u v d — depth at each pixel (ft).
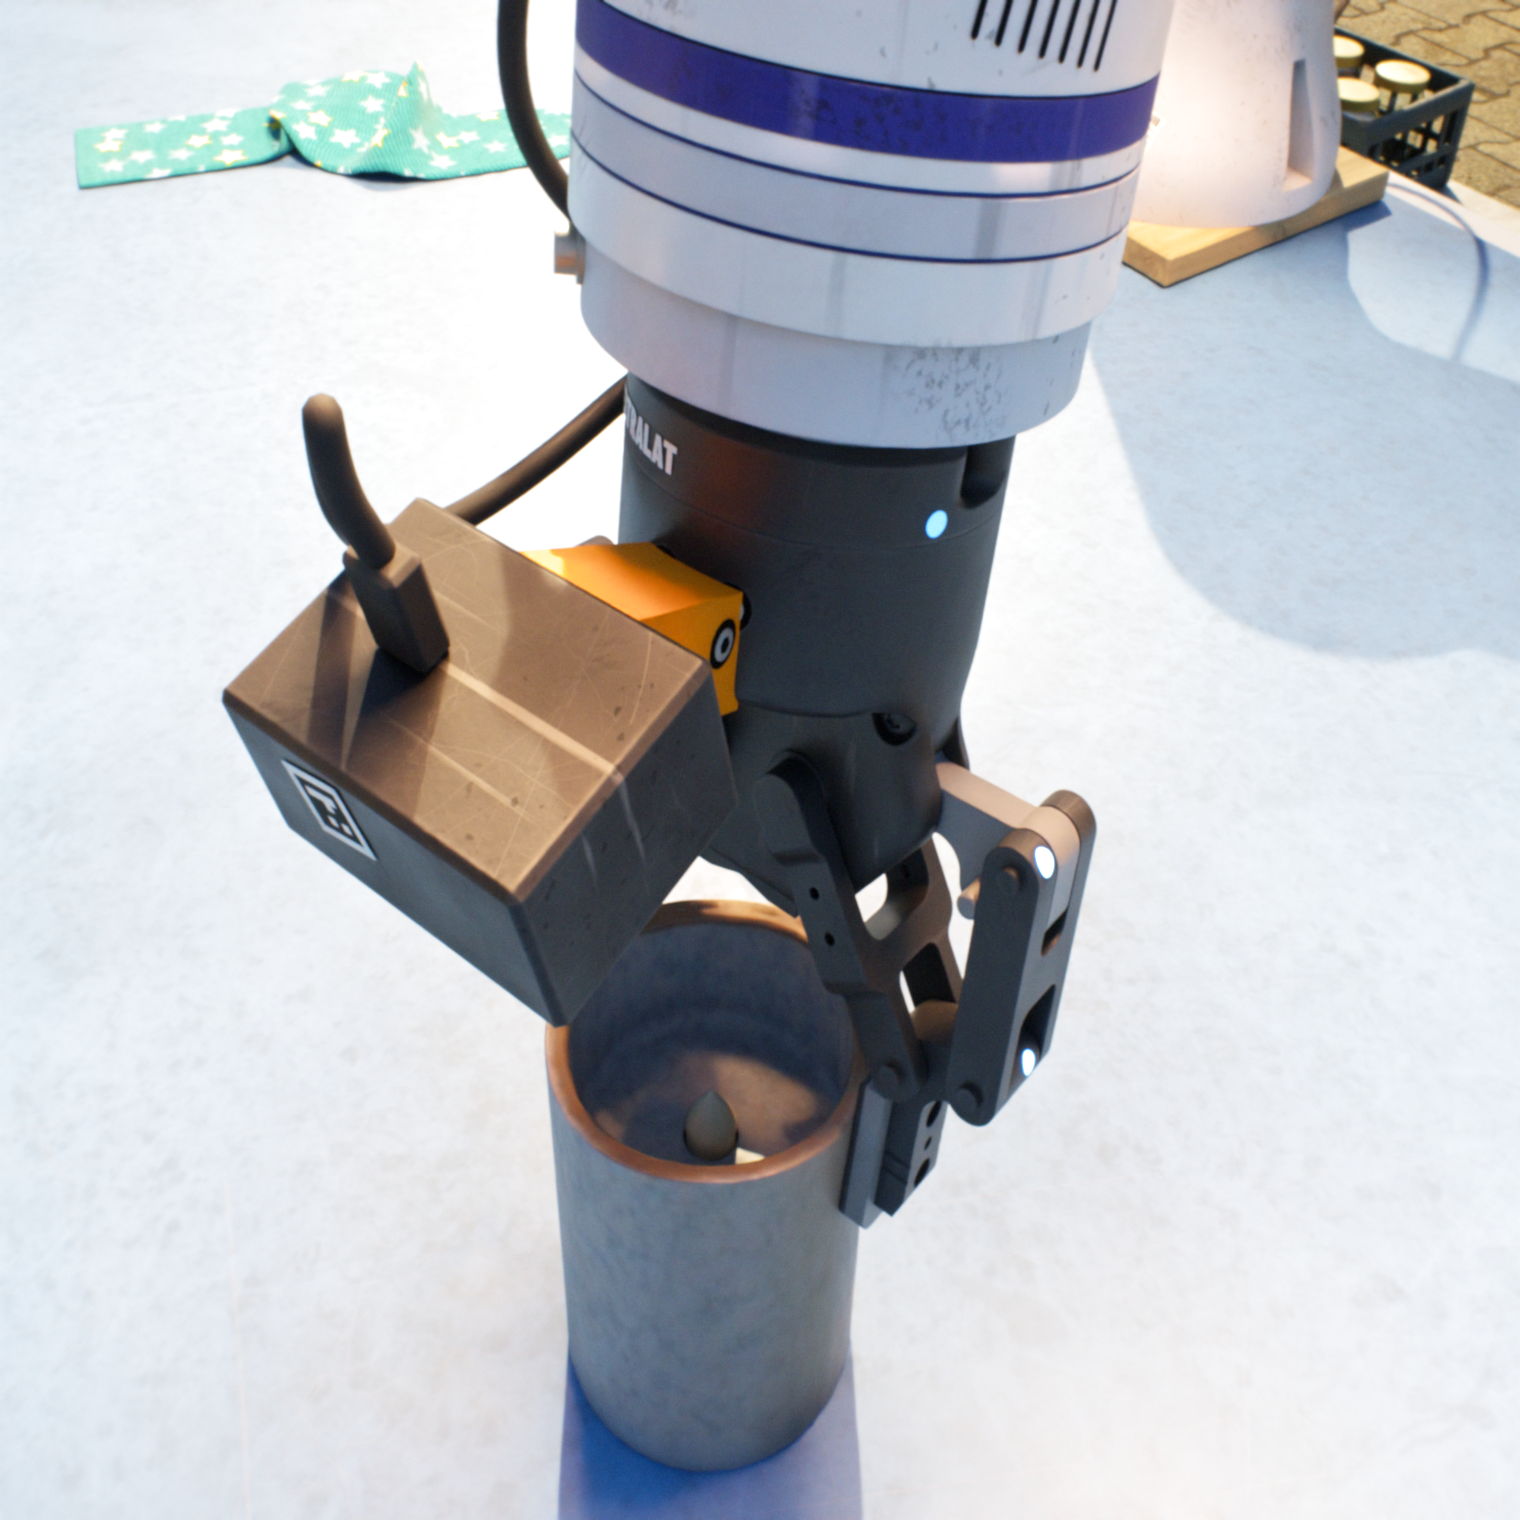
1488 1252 1.476
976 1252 1.456
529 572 0.834
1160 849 1.828
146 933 1.683
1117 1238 1.471
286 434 2.369
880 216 0.776
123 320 2.588
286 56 3.403
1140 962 1.708
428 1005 1.631
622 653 0.794
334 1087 1.556
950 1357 1.383
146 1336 1.368
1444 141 7.254
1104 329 2.692
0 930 1.679
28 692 1.944
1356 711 2.014
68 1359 1.351
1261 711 2.007
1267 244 2.927
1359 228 3.007
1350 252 2.934
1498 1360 1.400
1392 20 11.148
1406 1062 1.627
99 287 2.662
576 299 2.695
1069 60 0.767
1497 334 2.732
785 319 0.804
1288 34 2.758
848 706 0.958
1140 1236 1.474
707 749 0.811
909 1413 1.346
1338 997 1.684
